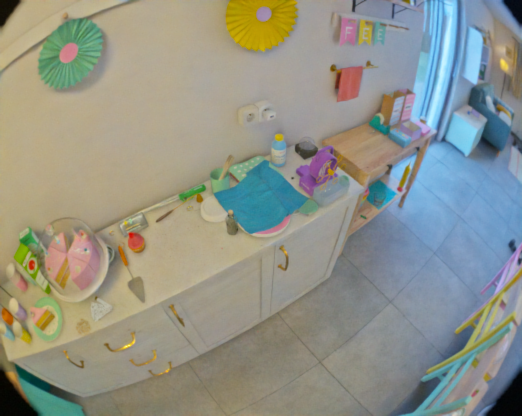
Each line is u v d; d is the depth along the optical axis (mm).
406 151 1439
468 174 2524
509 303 752
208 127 1037
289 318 1549
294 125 1301
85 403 960
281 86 1112
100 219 967
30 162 643
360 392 1172
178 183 1112
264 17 812
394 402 1075
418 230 1992
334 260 1518
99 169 853
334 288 1684
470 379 570
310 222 1030
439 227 2004
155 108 858
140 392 1142
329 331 1478
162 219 1025
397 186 2053
